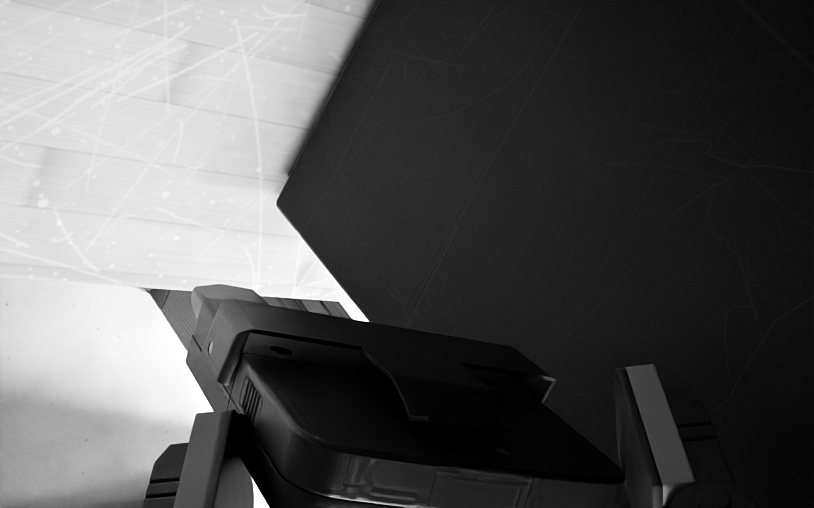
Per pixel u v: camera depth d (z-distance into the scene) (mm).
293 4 379
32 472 1870
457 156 359
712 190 297
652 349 306
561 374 326
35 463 1861
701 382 295
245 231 427
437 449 207
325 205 399
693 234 300
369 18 398
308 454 197
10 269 382
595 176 323
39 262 386
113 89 362
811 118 280
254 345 237
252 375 222
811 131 279
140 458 1985
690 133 303
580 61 329
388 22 385
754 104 290
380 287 378
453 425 212
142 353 1841
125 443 1944
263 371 222
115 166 380
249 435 218
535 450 221
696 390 296
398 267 373
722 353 292
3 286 1623
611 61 322
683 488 189
